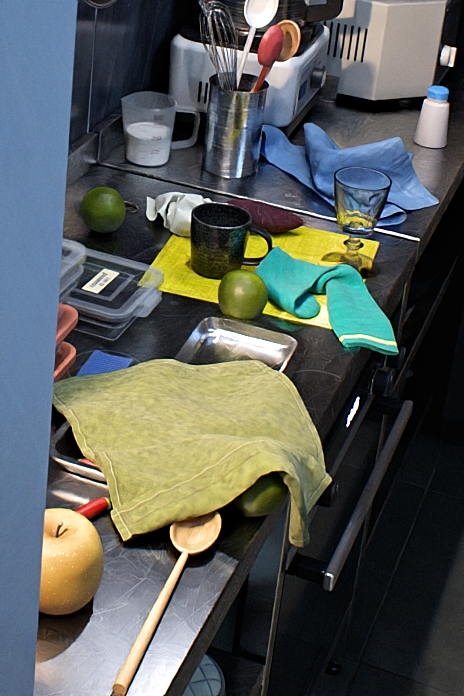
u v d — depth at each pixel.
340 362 1.895
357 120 2.744
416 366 3.226
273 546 1.737
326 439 1.893
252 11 2.460
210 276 2.083
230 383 1.810
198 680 1.685
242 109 2.391
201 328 1.930
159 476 1.580
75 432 1.661
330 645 2.350
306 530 1.566
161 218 2.272
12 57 0.468
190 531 1.531
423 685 2.561
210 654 1.805
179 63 2.598
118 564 1.482
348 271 2.063
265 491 1.538
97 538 1.408
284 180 2.449
